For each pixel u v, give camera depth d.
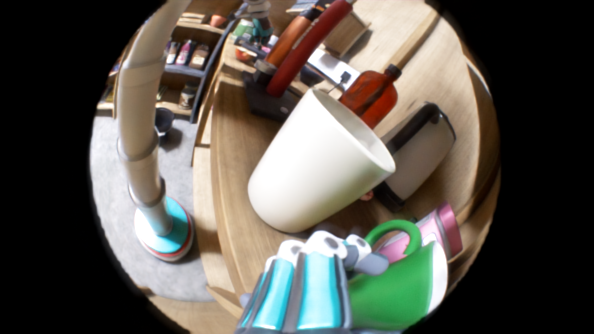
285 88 0.283
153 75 0.137
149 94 0.158
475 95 0.180
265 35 0.291
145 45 0.079
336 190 0.083
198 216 0.643
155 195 0.323
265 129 0.215
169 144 0.985
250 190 0.123
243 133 0.182
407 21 0.342
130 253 0.299
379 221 0.225
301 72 0.608
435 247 0.060
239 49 0.355
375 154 0.121
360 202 0.230
